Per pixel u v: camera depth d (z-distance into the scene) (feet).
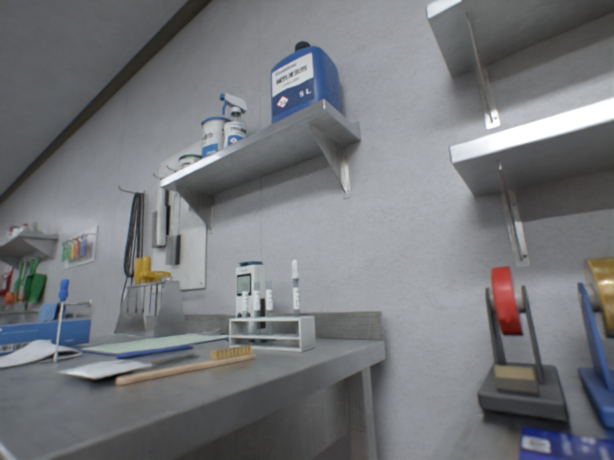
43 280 7.441
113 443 0.762
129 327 3.611
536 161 1.515
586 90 1.797
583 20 1.822
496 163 1.518
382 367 2.268
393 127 2.520
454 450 0.882
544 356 1.727
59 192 8.025
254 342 2.252
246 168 3.133
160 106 5.198
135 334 3.267
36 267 7.643
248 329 2.360
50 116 7.566
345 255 2.605
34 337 2.503
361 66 2.809
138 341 2.639
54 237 7.380
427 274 2.182
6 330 2.367
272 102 2.664
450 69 2.181
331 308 2.605
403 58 2.562
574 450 0.847
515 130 1.356
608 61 1.757
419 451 2.031
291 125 2.400
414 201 2.321
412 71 2.494
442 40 1.923
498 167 1.470
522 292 1.376
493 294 1.358
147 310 4.399
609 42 1.767
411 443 2.068
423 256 2.218
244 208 3.471
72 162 7.753
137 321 3.694
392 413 2.173
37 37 5.365
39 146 8.912
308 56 2.510
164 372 1.335
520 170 1.623
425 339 2.121
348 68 2.897
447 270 2.106
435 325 2.097
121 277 5.062
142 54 5.826
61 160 8.401
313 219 2.866
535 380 1.097
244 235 3.400
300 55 2.556
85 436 0.748
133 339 2.956
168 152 4.760
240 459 1.285
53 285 7.116
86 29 5.260
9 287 9.598
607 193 1.673
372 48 2.767
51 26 5.171
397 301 2.280
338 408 1.910
